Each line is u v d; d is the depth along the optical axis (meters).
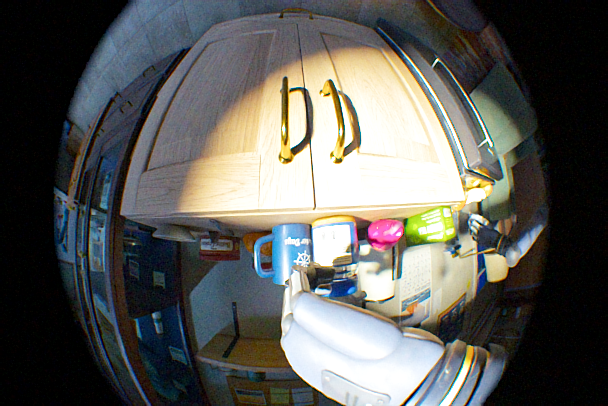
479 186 0.313
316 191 0.195
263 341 0.492
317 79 0.251
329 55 0.289
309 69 0.259
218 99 0.223
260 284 0.578
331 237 0.222
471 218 0.325
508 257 0.125
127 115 0.261
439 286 0.630
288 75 0.248
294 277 0.112
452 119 0.244
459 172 0.255
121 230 0.223
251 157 0.198
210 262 0.574
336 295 0.205
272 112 0.220
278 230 0.268
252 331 0.523
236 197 0.183
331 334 0.060
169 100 0.221
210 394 0.375
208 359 0.310
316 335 0.066
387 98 0.265
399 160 0.223
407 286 0.617
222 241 0.406
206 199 0.179
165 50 0.370
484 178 0.260
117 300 0.147
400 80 0.310
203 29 0.387
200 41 0.301
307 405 0.420
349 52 0.306
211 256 0.382
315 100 0.234
